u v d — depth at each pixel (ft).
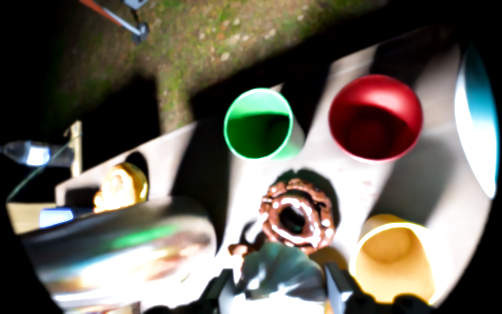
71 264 0.514
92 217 0.680
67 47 9.303
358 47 3.557
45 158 2.410
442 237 0.677
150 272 0.696
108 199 1.256
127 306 1.186
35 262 0.442
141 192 1.288
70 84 8.329
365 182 0.825
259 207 1.002
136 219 0.755
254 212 1.010
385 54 0.849
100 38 7.712
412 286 0.540
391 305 0.267
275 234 0.880
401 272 0.640
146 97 5.804
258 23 4.530
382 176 0.801
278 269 0.404
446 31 0.745
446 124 0.722
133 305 1.223
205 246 0.937
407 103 0.571
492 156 0.475
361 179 0.833
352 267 0.522
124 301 0.640
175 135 1.298
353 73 0.899
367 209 0.808
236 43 4.715
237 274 1.003
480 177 0.617
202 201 1.147
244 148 0.805
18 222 1.834
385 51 0.851
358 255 0.654
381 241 0.758
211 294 0.339
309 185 0.858
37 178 3.028
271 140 1.008
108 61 7.092
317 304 0.364
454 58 0.726
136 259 0.664
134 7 6.679
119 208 0.793
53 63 9.948
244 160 1.070
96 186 1.612
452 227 0.667
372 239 0.773
